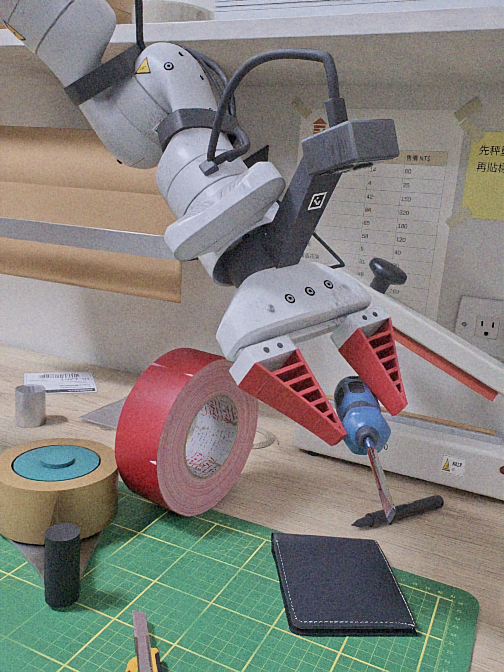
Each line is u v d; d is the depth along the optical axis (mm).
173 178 478
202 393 552
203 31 609
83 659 400
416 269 796
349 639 436
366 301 475
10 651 403
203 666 402
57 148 800
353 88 792
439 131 756
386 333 467
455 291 782
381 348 456
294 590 469
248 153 869
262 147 858
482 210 751
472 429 684
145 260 764
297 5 585
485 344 771
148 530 553
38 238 791
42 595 458
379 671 409
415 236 790
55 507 481
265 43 604
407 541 572
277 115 841
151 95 499
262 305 419
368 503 637
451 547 568
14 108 1032
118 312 1015
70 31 476
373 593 473
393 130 378
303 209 414
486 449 655
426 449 677
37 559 493
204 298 941
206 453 616
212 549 531
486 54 585
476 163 745
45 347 1098
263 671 401
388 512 301
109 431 770
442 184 765
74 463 550
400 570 522
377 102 782
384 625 441
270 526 579
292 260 451
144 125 510
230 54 665
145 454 524
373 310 474
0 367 990
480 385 671
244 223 436
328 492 654
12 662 394
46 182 808
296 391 423
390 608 458
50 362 1036
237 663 406
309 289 447
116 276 788
